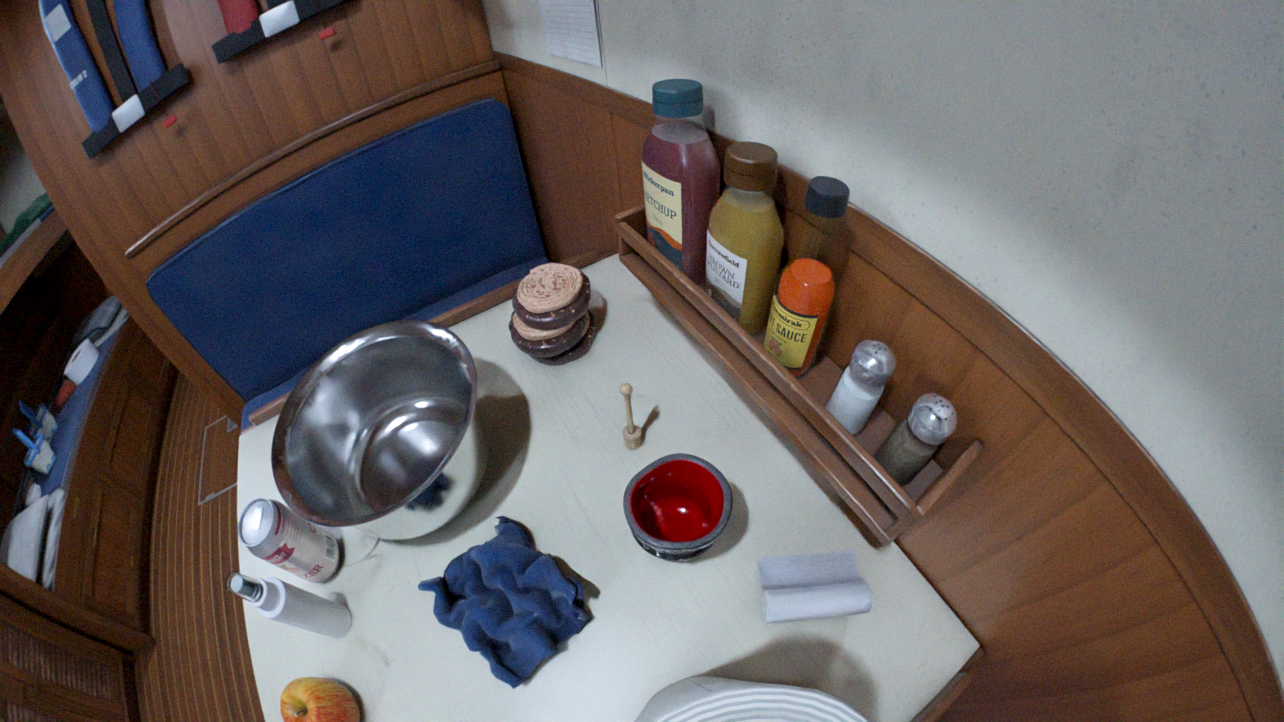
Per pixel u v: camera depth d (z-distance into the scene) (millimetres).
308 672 320
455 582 372
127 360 1306
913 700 269
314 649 339
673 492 398
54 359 1103
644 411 522
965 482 273
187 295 705
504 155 962
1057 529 195
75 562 601
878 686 287
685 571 393
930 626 313
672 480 379
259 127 670
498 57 829
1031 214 163
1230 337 68
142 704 599
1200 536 84
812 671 311
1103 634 151
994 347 215
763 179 294
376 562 413
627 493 343
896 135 221
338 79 711
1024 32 116
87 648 503
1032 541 218
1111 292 132
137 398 1321
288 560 334
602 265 712
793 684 306
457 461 386
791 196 330
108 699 459
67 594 496
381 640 354
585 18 457
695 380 544
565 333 551
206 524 1158
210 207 670
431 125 823
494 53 841
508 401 549
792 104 282
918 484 287
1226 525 67
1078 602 177
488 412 540
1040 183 151
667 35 358
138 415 1293
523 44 678
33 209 720
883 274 284
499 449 503
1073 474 179
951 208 210
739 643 340
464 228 1033
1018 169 159
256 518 325
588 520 438
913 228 243
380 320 1062
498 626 340
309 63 651
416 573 405
